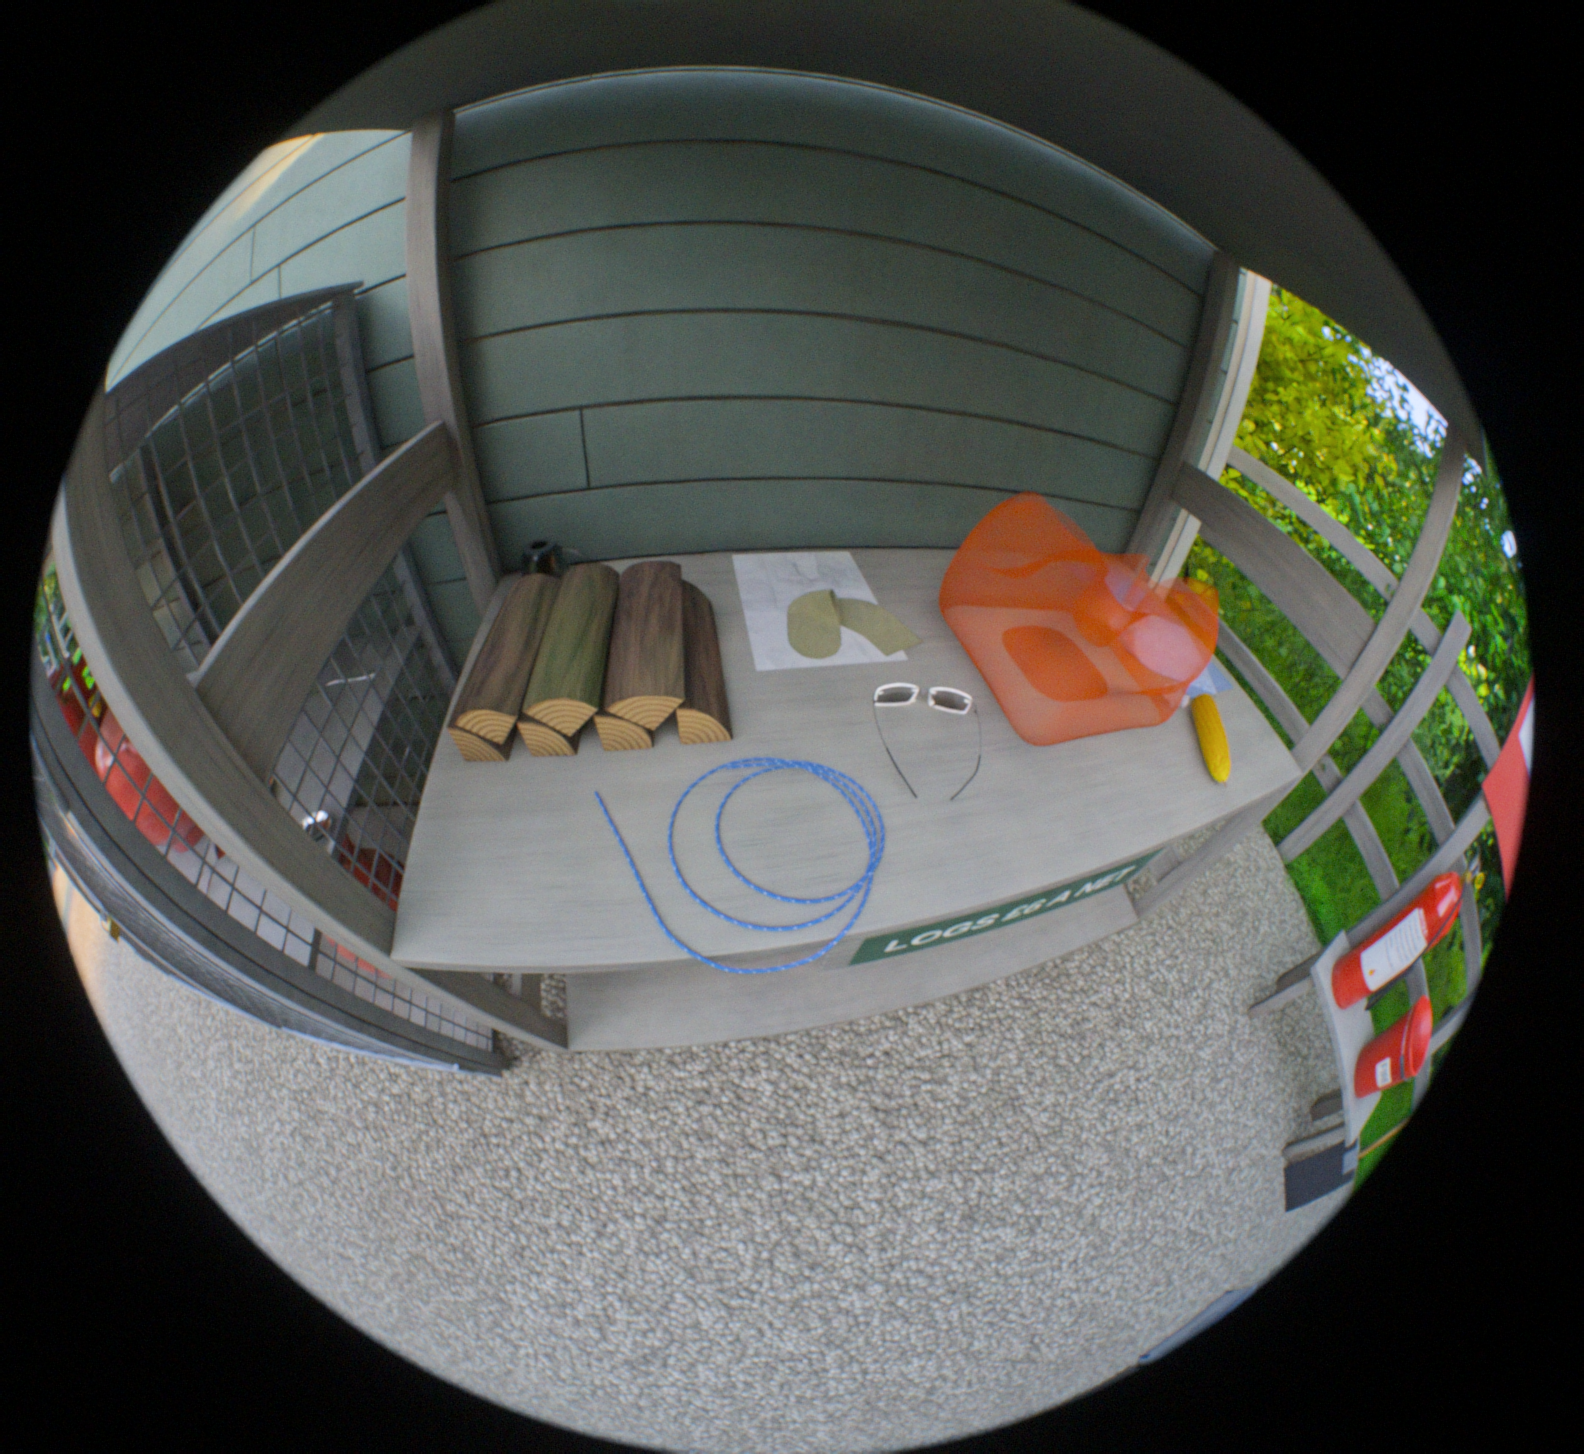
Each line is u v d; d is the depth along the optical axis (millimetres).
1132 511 942
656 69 268
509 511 734
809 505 843
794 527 869
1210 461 842
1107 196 429
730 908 432
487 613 712
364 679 703
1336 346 704
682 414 688
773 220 493
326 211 245
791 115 362
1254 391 1318
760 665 659
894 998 898
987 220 499
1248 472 1258
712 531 846
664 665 522
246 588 634
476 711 464
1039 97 208
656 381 644
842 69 270
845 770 549
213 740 177
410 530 491
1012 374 702
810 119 369
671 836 476
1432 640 550
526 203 395
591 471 722
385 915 359
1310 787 1354
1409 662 786
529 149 327
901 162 433
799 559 857
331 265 329
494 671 500
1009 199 467
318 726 619
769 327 613
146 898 134
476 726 479
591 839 468
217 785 177
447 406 534
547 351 570
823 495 833
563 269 487
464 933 380
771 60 254
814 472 798
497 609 720
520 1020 609
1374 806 1274
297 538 622
